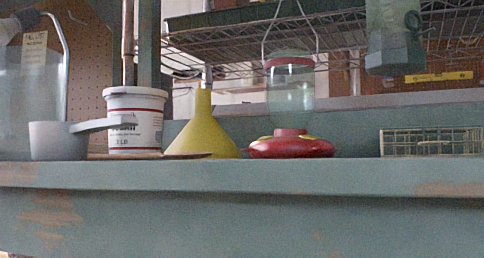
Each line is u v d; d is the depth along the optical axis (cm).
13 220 45.4
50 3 109.5
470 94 89.3
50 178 39.3
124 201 39.8
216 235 35.8
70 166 38.4
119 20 99.0
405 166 27.4
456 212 28.9
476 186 25.7
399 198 30.4
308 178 29.8
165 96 80.5
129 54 102.3
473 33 100.6
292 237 33.3
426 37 104.4
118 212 40.0
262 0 107.1
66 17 106.8
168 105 134.1
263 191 31.0
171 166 34.2
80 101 102.8
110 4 96.7
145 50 92.3
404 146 68.6
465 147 64.1
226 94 344.8
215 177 32.6
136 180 35.5
